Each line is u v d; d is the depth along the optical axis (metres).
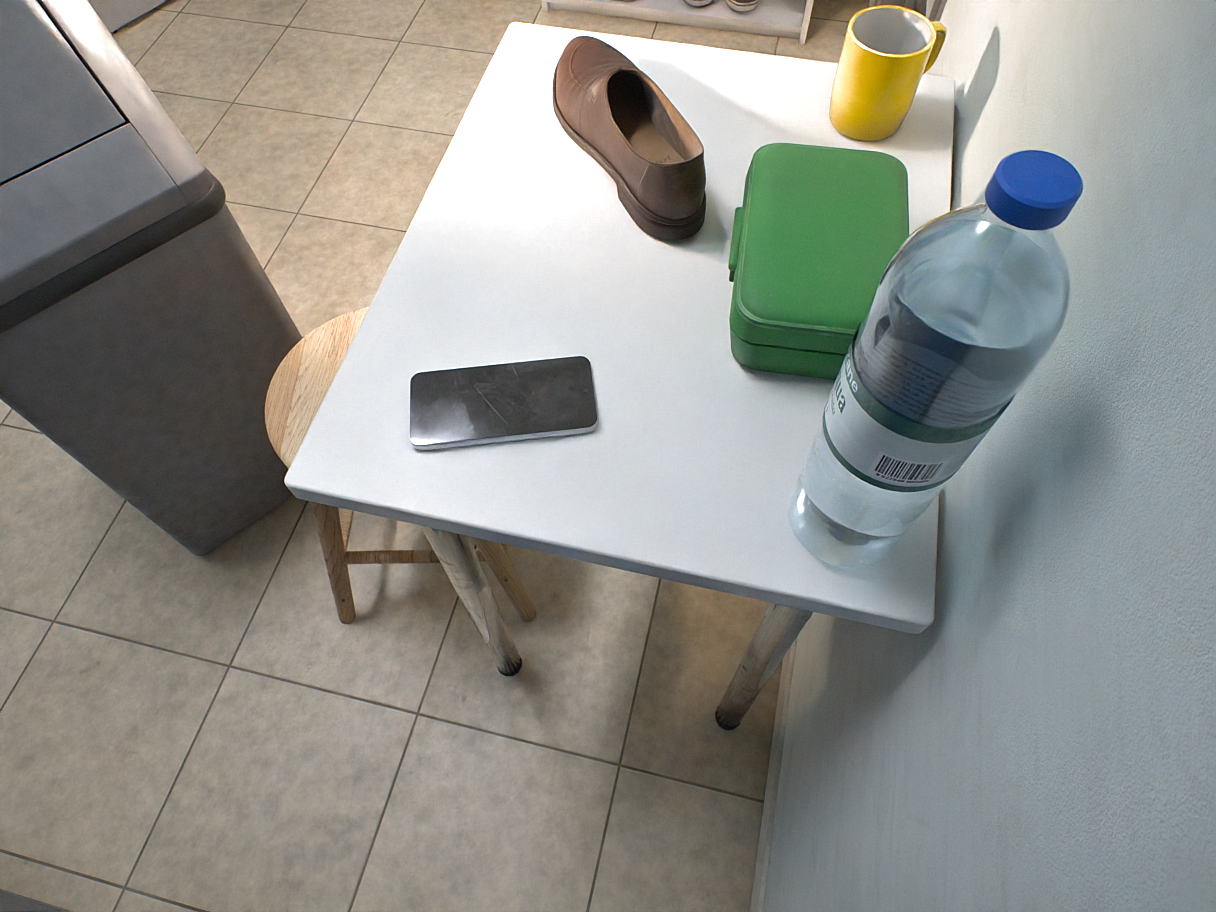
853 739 0.751
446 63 2.061
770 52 2.055
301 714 1.250
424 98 1.992
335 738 1.231
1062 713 0.371
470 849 1.150
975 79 0.794
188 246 0.966
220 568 1.376
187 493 1.241
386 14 2.173
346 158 1.888
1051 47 0.579
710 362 0.662
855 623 0.841
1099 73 0.480
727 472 0.610
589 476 0.611
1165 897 0.275
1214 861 0.255
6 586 1.368
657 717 1.237
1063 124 0.523
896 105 0.752
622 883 1.125
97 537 1.410
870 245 0.623
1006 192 0.308
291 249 1.746
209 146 1.920
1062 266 0.477
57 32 0.832
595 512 0.596
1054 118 0.543
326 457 0.625
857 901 0.634
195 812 1.183
